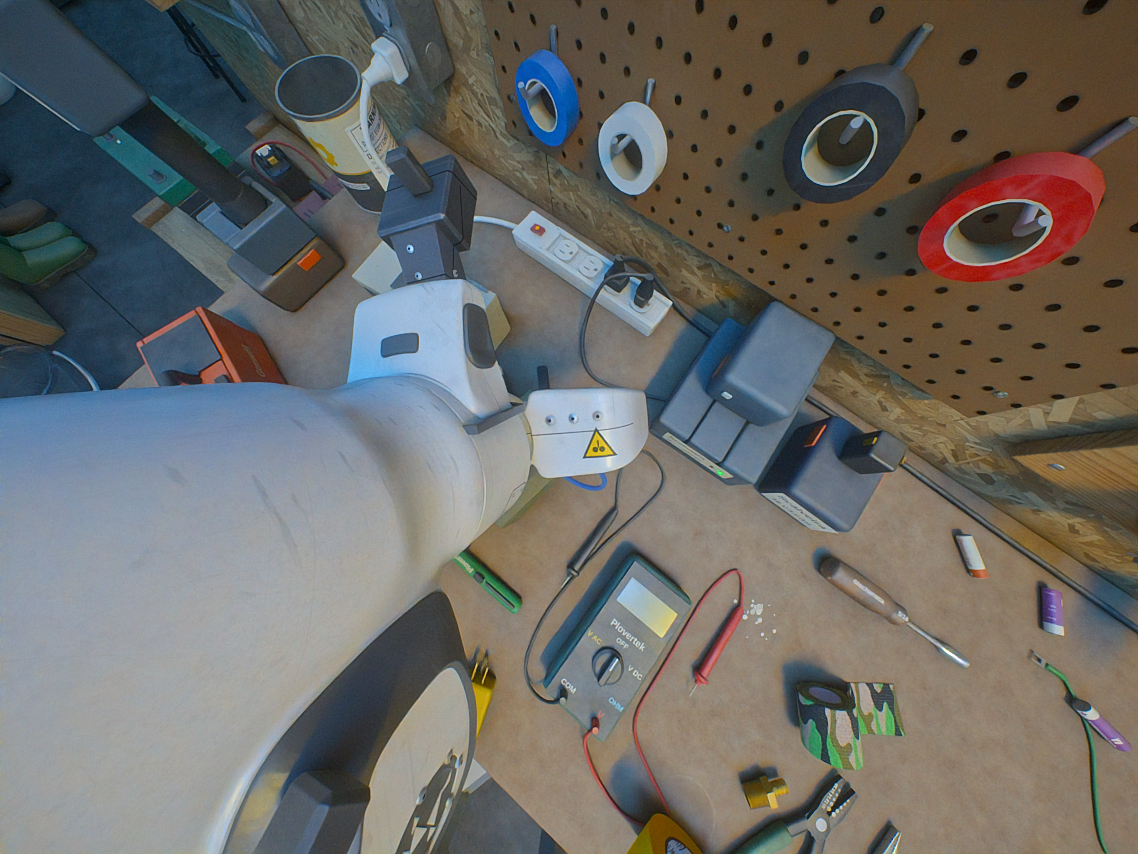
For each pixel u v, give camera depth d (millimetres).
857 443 338
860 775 354
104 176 1670
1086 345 221
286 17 545
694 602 393
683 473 427
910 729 363
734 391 329
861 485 347
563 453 200
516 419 168
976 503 415
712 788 353
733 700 370
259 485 65
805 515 370
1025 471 352
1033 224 159
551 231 472
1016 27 150
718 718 367
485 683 359
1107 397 257
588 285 455
